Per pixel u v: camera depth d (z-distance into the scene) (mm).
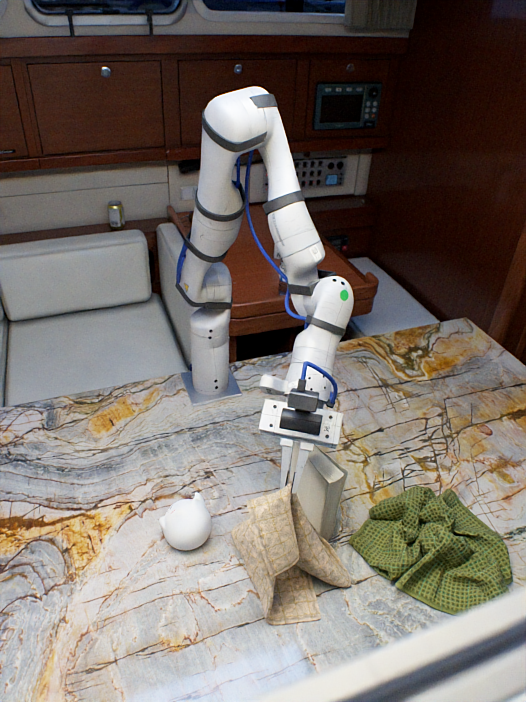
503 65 1731
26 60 1804
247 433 1218
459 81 1939
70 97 1918
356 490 1093
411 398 1338
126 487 1078
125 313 2213
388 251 2611
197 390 1315
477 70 1845
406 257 2474
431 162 2180
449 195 2112
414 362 1463
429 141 2168
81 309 2191
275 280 1932
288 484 814
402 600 900
